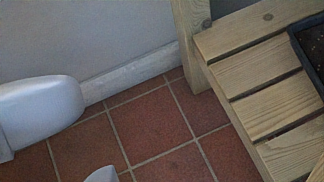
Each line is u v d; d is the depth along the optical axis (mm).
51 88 148
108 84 941
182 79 978
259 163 667
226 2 898
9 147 147
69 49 818
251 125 662
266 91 686
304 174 614
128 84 974
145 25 854
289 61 707
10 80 818
